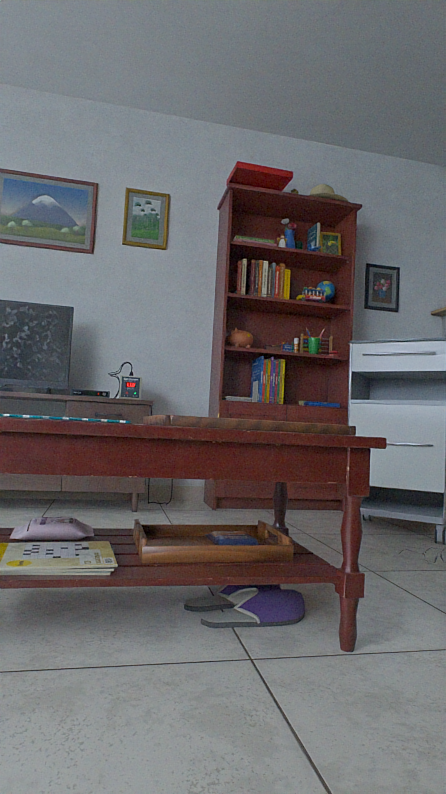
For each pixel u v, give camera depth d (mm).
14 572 929
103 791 602
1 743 681
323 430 1072
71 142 2931
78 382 2876
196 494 2984
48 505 2579
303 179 3243
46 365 2610
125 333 2947
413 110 2908
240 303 2958
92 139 2959
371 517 2590
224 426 1017
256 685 871
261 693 846
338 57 2530
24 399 2658
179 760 665
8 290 2816
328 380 3193
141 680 868
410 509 2308
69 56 2621
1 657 924
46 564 958
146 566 1045
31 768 635
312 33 2386
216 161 3120
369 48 2460
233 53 2540
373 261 3326
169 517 2421
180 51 2545
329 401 3158
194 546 1083
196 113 3042
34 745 680
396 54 2490
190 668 920
